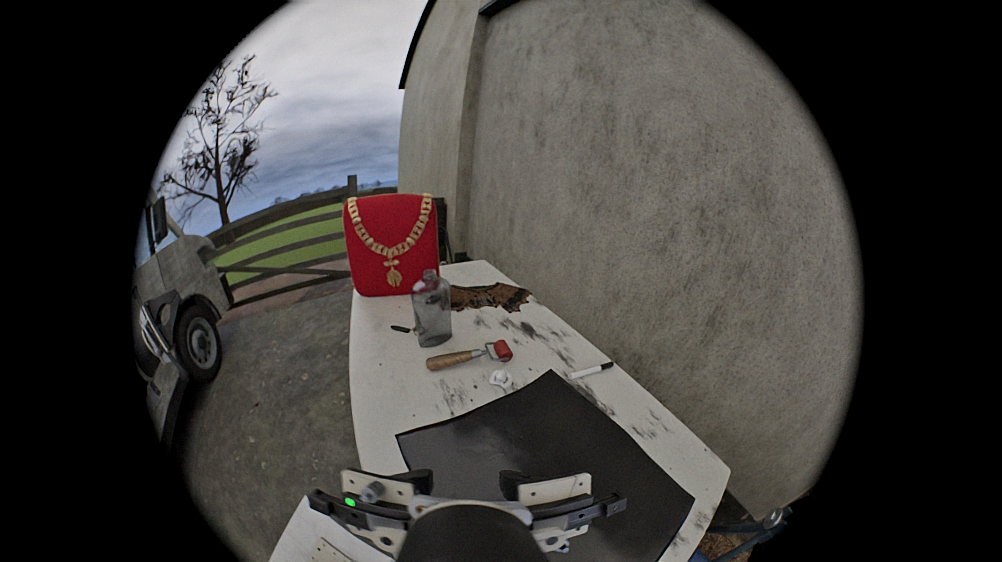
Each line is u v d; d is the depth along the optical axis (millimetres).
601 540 148
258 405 682
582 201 950
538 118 993
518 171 1304
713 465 196
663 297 702
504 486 123
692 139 390
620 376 450
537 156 1114
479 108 1483
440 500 64
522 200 1351
